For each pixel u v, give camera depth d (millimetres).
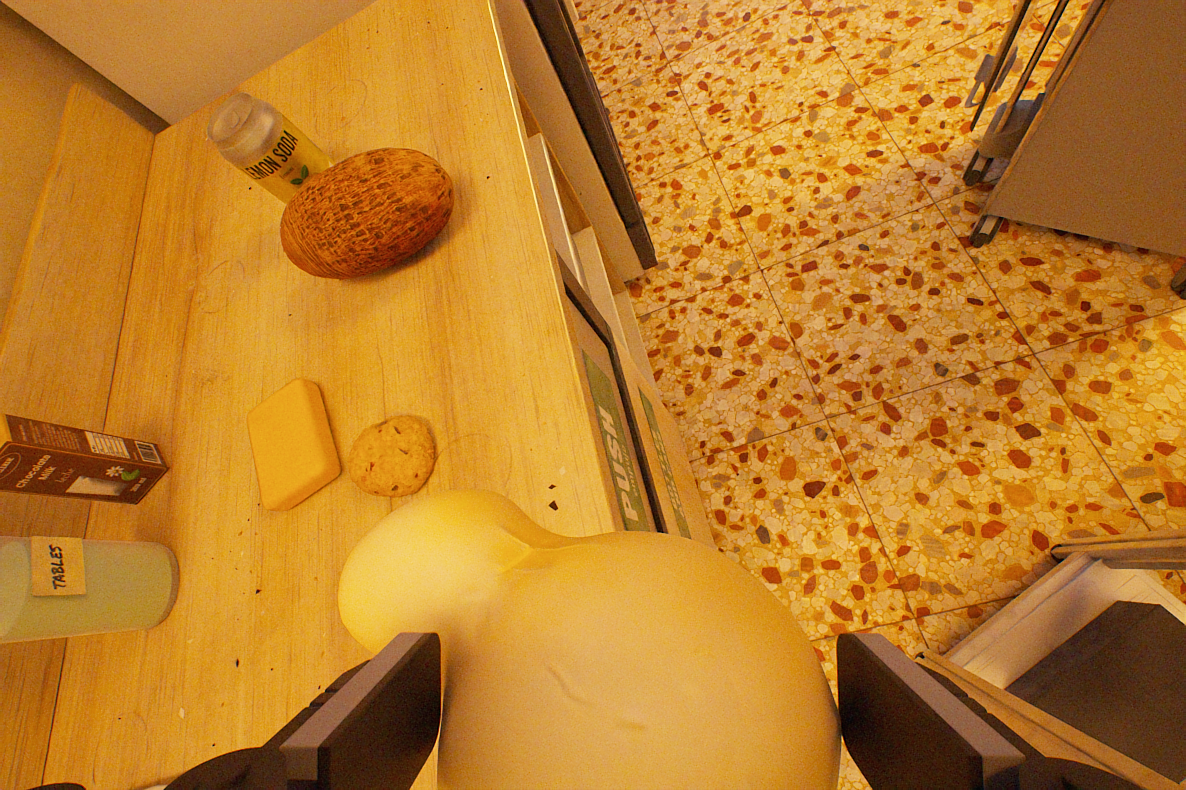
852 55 1477
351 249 421
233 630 409
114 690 429
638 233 1265
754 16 1646
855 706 88
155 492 491
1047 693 731
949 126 1312
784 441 1200
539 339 401
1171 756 673
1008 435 1058
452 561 111
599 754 70
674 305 1409
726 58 1628
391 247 426
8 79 614
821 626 1059
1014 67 1305
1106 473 986
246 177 617
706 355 1332
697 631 80
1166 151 833
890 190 1310
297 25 702
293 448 414
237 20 681
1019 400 1071
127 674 430
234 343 524
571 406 372
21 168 596
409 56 585
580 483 351
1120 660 717
